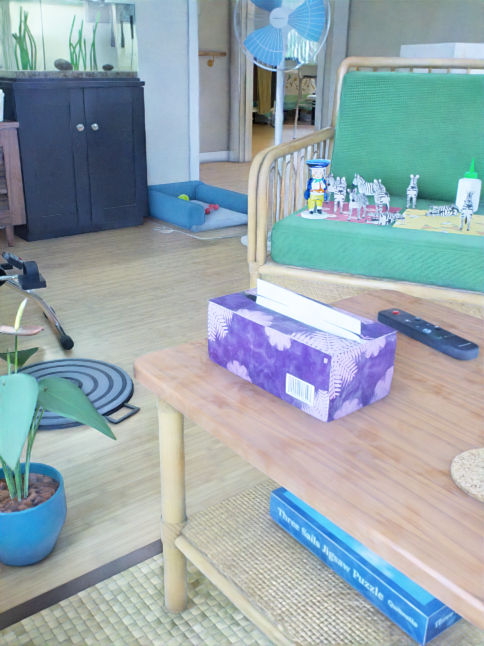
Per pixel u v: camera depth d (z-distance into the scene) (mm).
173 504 987
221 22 5362
